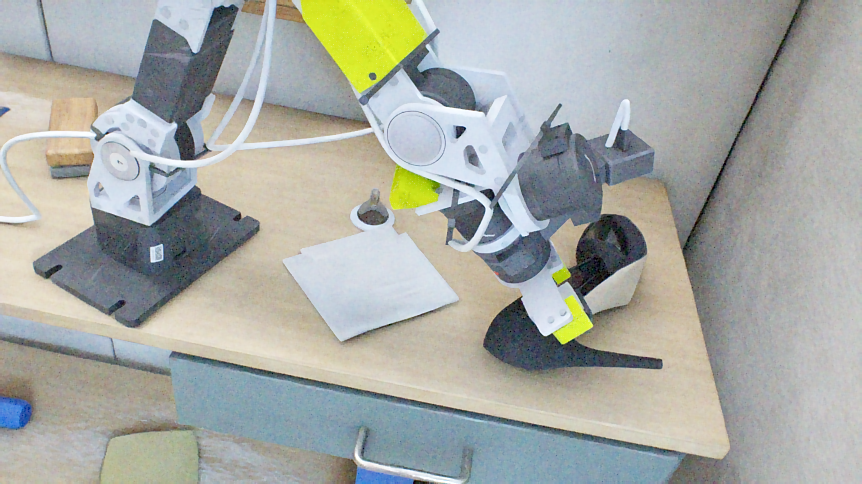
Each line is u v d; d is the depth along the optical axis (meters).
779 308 0.700
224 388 0.625
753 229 0.798
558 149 0.478
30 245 0.657
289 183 0.802
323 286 0.669
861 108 0.622
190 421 0.664
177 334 0.600
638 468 0.621
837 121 0.660
